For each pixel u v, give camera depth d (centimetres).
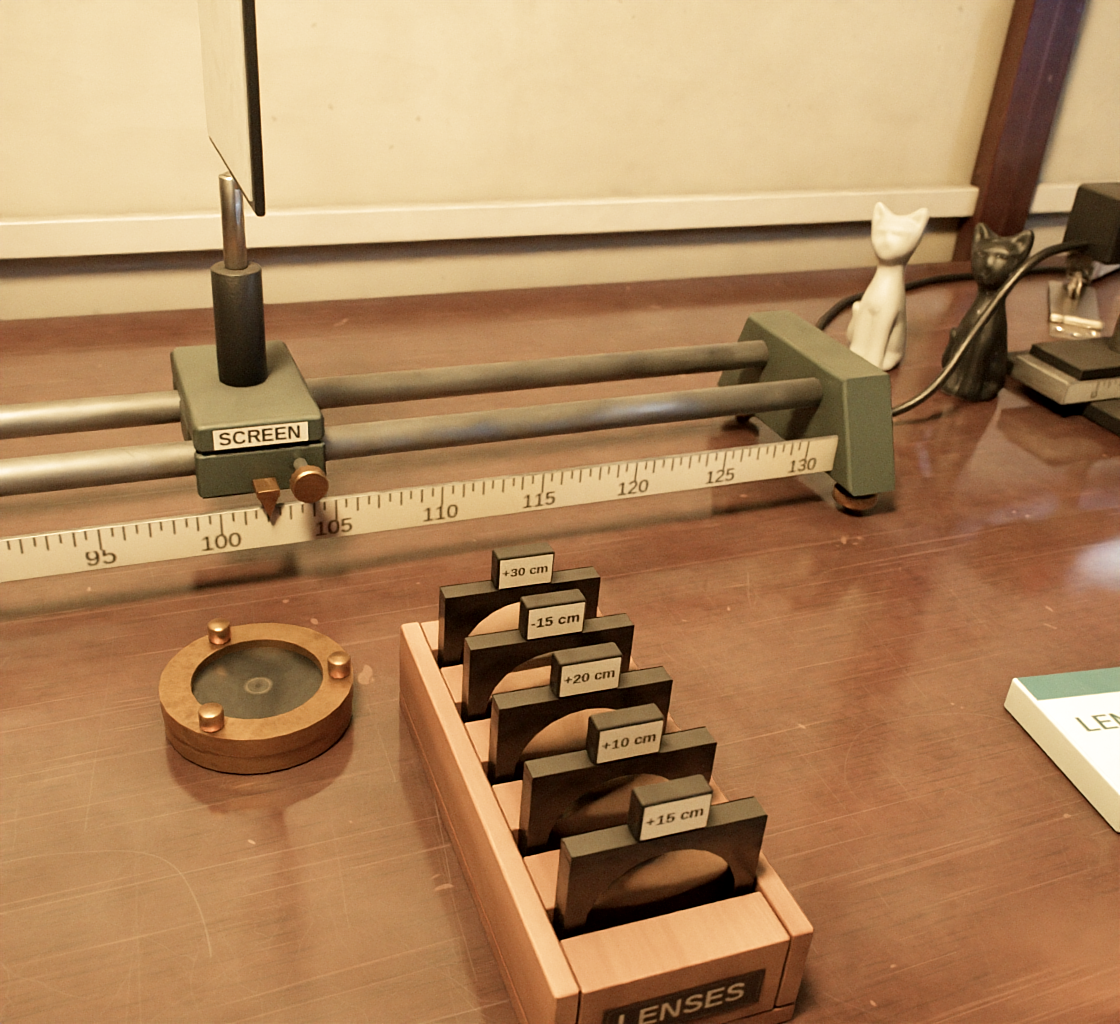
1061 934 38.7
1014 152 105.9
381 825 40.9
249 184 43.7
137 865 38.6
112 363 74.2
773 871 35.0
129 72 78.2
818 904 39.1
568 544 58.5
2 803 40.6
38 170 79.0
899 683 50.3
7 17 74.1
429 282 93.5
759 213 100.0
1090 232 72.6
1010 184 107.5
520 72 88.1
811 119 99.3
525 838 35.1
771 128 98.3
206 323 81.3
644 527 60.6
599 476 56.9
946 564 59.4
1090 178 114.1
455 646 42.7
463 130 88.6
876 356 81.6
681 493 64.1
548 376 62.0
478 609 42.2
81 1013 33.7
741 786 43.9
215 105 49.7
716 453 59.0
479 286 95.3
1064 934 38.8
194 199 83.7
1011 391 80.7
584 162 93.5
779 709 48.1
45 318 80.1
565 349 81.7
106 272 83.9
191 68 79.5
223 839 39.8
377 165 87.4
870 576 57.9
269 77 81.6
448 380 60.0
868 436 61.4
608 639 40.8
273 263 88.1
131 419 54.7
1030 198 109.2
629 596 54.8
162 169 81.9
